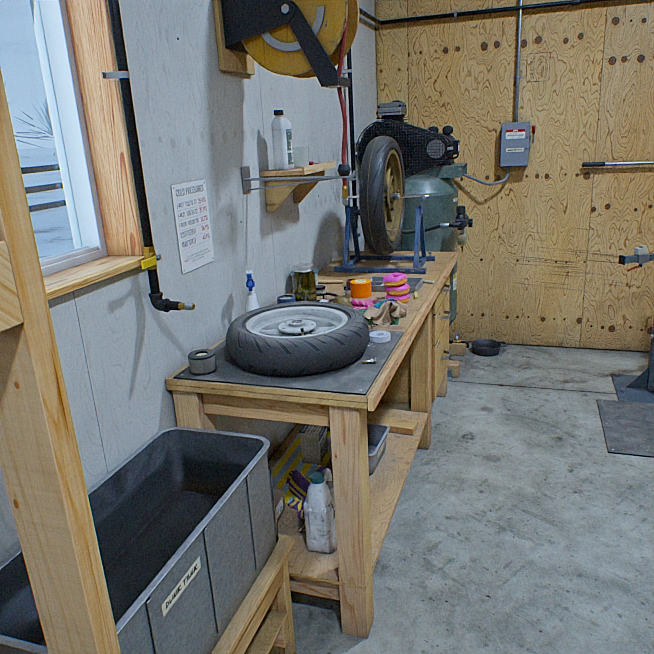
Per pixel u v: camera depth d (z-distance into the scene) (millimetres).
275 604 1814
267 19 2006
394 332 2135
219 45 2051
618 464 2843
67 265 1604
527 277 4240
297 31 1993
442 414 3429
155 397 1815
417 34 3971
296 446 2744
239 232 2289
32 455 688
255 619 1585
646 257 3268
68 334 1454
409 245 3719
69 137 1643
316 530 2016
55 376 672
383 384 1756
